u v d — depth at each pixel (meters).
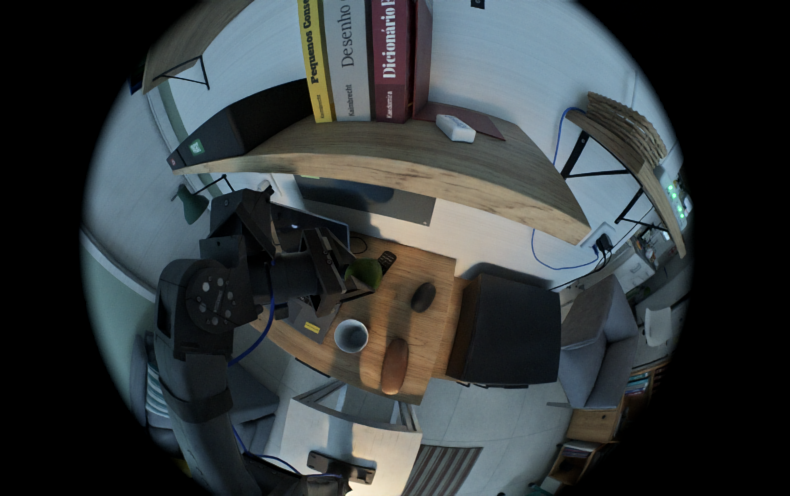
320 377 0.902
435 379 0.897
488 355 0.360
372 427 0.269
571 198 0.083
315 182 0.494
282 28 0.118
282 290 0.157
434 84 0.208
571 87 0.089
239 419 0.326
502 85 0.162
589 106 0.075
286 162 0.119
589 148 0.144
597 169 0.157
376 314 0.485
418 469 0.446
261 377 0.831
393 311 0.490
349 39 0.075
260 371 0.859
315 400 0.383
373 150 0.103
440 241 0.546
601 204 0.195
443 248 0.570
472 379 0.327
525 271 0.504
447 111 0.179
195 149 0.137
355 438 0.245
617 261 0.620
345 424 0.271
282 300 0.164
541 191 0.083
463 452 0.500
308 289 0.183
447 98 0.222
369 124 0.139
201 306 0.061
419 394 0.344
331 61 0.096
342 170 0.112
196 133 0.108
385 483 0.140
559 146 0.186
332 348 0.423
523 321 0.402
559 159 0.204
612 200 0.166
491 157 0.103
